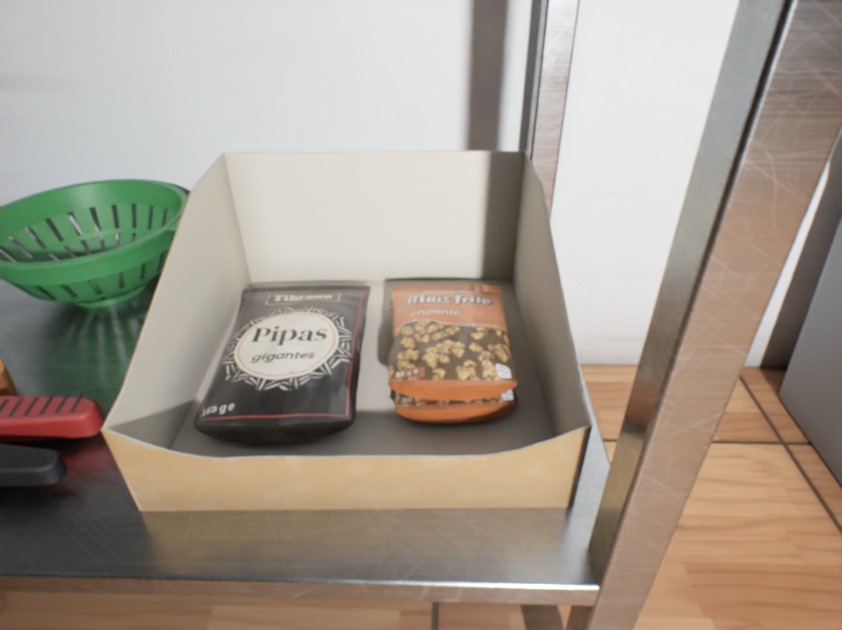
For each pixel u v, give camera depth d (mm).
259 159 548
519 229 579
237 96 637
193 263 470
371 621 534
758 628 528
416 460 355
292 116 648
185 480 364
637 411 273
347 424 420
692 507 638
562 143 658
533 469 361
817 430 699
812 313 701
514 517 376
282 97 636
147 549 358
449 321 465
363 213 582
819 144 181
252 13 589
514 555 353
